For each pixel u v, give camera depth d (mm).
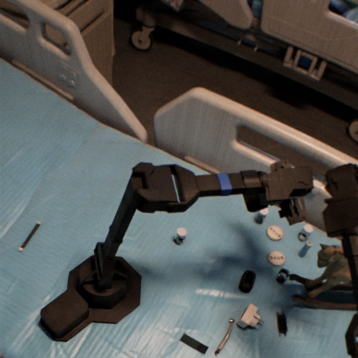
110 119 1479
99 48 1915
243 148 1282
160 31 2579
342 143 2246
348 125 2212
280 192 853
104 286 1109
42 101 1419
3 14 1327
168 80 2403
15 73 1421
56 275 1238
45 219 1303
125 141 1416
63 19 1226
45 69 1429
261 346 1161
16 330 1175
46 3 1492
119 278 1138
